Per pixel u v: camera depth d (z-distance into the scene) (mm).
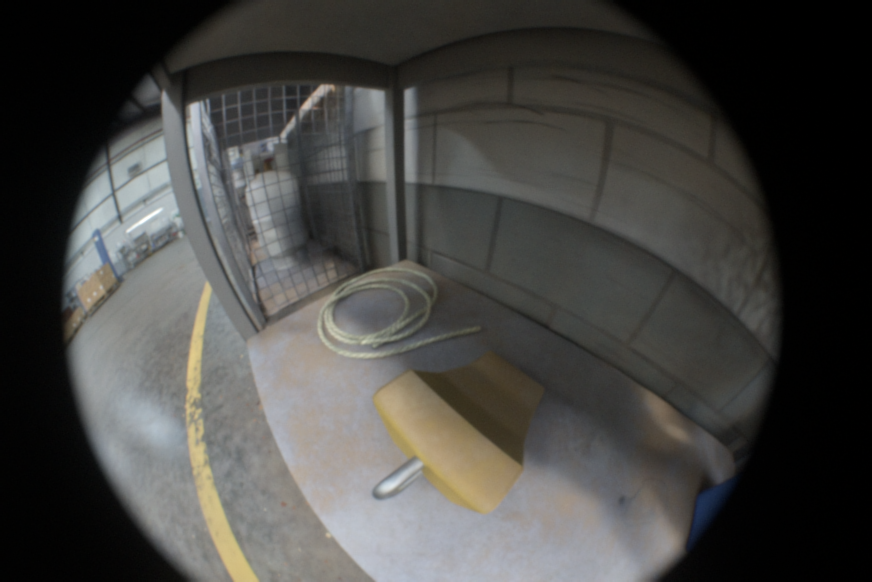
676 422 155
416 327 391
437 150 429
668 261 182
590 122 177
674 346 204
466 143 370
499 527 134
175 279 1055
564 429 225
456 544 123
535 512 141
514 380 270
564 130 220
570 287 368
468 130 347
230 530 121
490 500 79
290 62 142
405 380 149
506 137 304
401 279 548
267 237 829
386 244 792
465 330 385
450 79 283
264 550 121
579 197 272
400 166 457
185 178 135
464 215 483
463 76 263
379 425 248
